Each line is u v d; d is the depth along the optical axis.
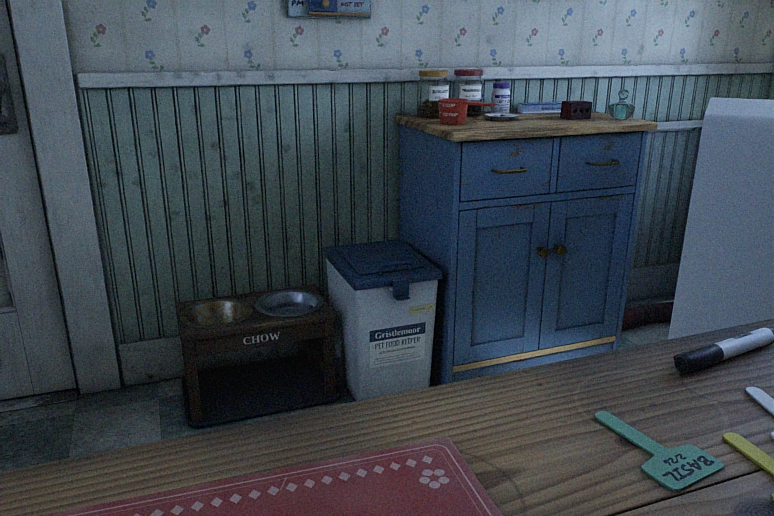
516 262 1.913
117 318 1.953
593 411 0.532
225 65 1.839
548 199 1.874
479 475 0.454
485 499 0.423
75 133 1.739
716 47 2.444
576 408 0.536
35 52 1.649
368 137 2.051
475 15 2.060
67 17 1.666
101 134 1.772
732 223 1.455
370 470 0.450
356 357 1.843
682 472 0.454
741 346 0.616
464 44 2.078
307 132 1.975
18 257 1.802
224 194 1.945
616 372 0.593
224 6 1.791
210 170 1.907
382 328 1.815
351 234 2.141
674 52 2.381
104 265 1.891
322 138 1.998
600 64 2.283
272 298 2.000
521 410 0.533
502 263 1.896
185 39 1.781
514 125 1.821
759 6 2.456
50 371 1.931
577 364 0.607
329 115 1.983
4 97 1.669
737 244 1.460
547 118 1.975
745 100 1.735
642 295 2.684
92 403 1.922
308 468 0.452
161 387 2.011
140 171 1.838
